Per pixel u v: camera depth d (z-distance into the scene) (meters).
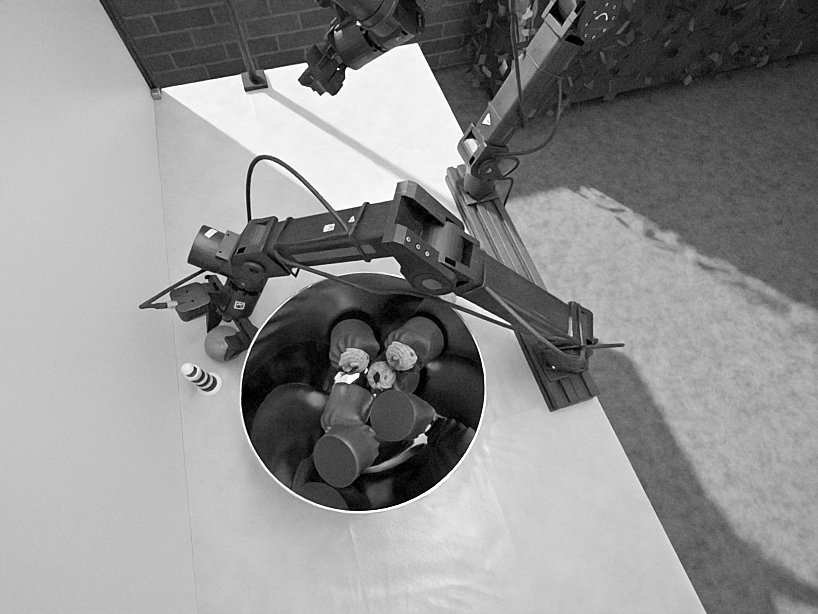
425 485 0.531
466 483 0.683
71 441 0.443
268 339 0.612
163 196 0.922
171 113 1.032
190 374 0.661
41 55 0.587
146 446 0.586
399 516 0.661
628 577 0.631
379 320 0.706
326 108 1.048
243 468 0.687
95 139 0.680
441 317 0.641
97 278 0.576
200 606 0.607
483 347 0.784
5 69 0.499
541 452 0.706
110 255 0.628
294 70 1.107
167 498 0.604
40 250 0.475
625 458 0.704
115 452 0.513
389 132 1.016
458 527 0.656
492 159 0.764
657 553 0.645
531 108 0.701
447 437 0.608
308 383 0.695
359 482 0.600
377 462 0.653
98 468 0.474
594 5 0.554
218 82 1.082
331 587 0.619
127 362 0.595
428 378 0.701
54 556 0.382
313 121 1.028
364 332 0.662
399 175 0.959
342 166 0.968
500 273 0.540
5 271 0.415
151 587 0.512
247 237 0.568
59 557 0.387
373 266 0.855
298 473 0.563
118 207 0.697
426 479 0.549
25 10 0.577
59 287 0.491
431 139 1.009
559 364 0.688
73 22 0.715
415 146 0.998
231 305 0.661
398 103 1.060
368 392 0.666
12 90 0.502
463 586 0.623
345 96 1.068
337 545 0.642
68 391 0.459
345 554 0.638
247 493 0.671
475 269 0.509
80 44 0.719
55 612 0.367
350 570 0.629
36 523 0.372
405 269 0.484
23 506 0.364
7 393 0.379
